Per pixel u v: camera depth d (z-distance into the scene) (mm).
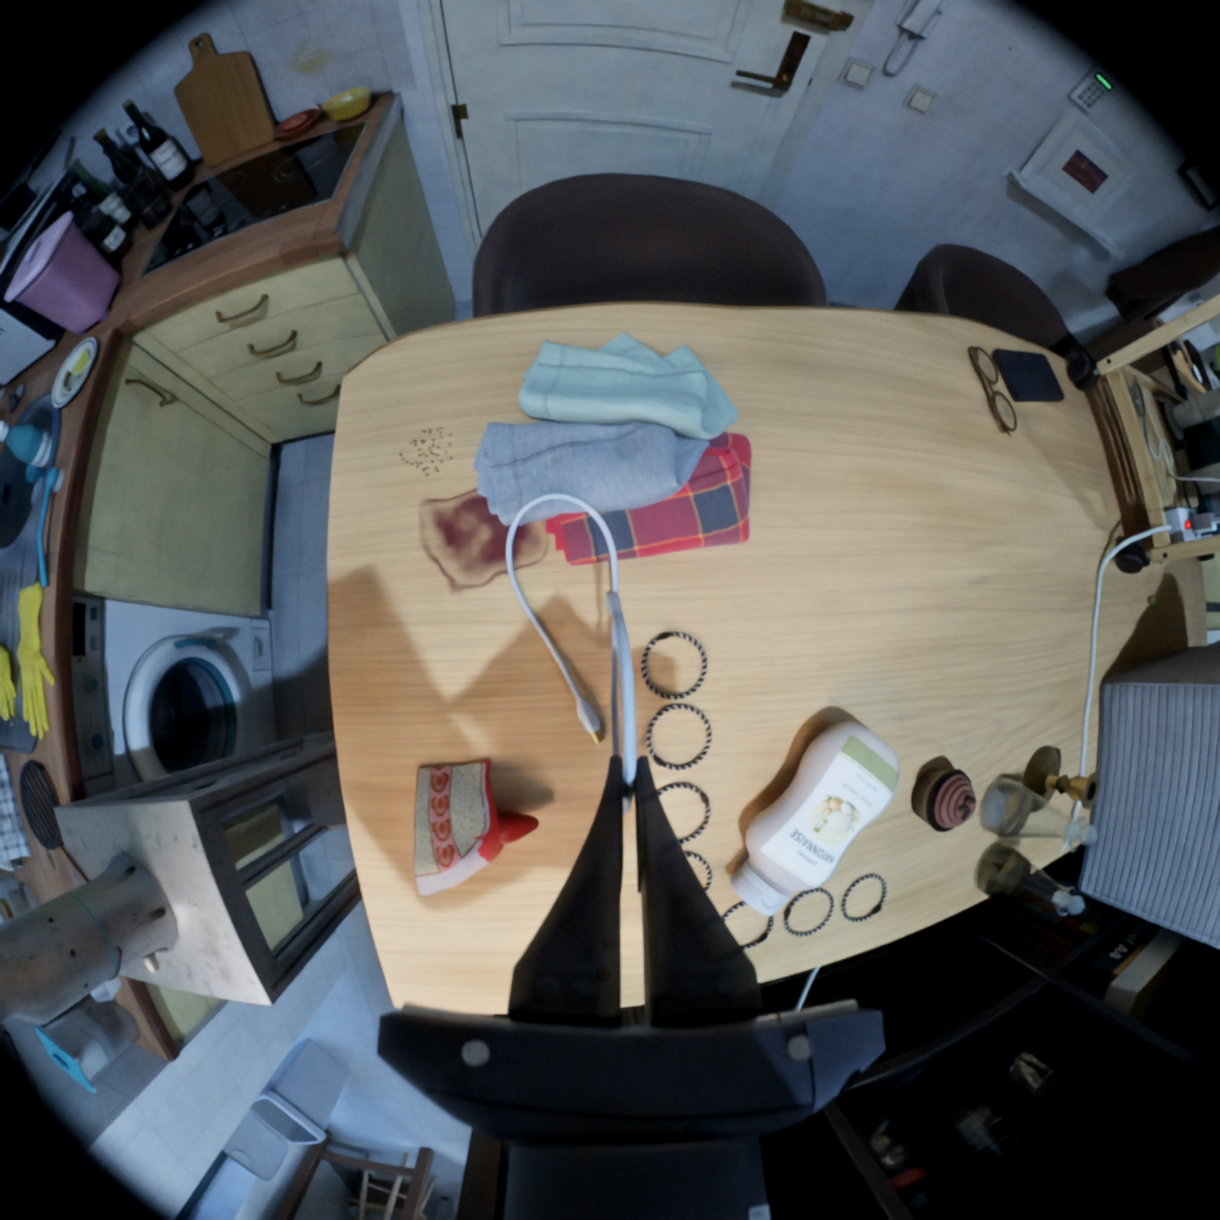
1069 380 477
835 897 391
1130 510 475
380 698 369
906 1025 568
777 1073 63
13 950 131
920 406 434
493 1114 56
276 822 1151
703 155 836
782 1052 67
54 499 466
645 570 394
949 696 414
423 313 1092
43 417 495
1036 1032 297
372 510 378
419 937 356
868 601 410
